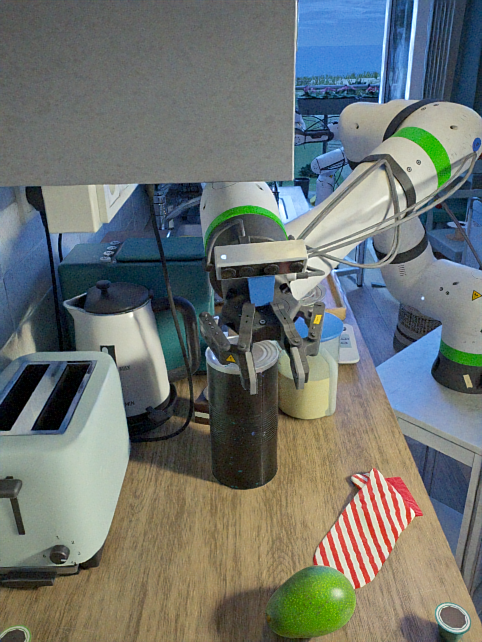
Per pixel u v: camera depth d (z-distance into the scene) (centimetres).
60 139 35.3
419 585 67.2
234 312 58.9
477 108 388.1
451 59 394.1
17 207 90.2
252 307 58.2
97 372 76.9
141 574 69.4
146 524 76.6
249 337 55.9
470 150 93.4
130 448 89.0
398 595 66.0
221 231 61.1
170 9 32.3
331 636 61.6
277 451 89.9
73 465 63.2
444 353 127.4
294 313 59.1
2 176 36.3
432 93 391.6
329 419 97.3
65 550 65.7
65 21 32.5
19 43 33.0
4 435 64.7
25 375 78.2
